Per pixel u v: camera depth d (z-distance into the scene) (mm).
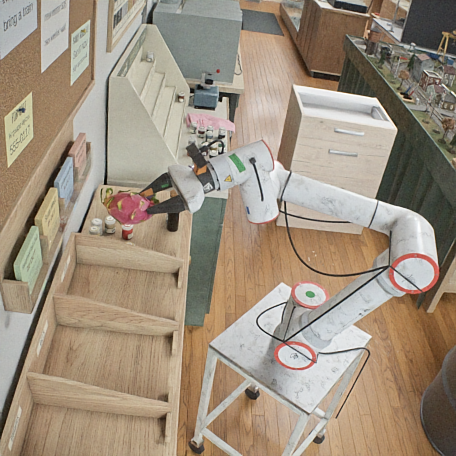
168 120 2279
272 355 1524
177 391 1151
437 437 2048
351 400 2256
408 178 3107
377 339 2605
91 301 1211
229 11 2851
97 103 1679
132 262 1460
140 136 1903
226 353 1506
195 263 2269
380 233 3439
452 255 2599
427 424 2129
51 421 1024
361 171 3068
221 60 2816
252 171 1125
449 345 2624
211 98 2687
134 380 1157
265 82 5629
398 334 2654
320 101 3264
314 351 1314
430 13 4681
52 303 1193
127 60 1977
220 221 2137
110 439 1016
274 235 3245
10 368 984
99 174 1896
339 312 1237
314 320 1215
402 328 2696
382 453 2026
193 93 2956
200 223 2137
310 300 1441
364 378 2375
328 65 5933
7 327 958
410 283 1105
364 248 3267
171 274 1484
